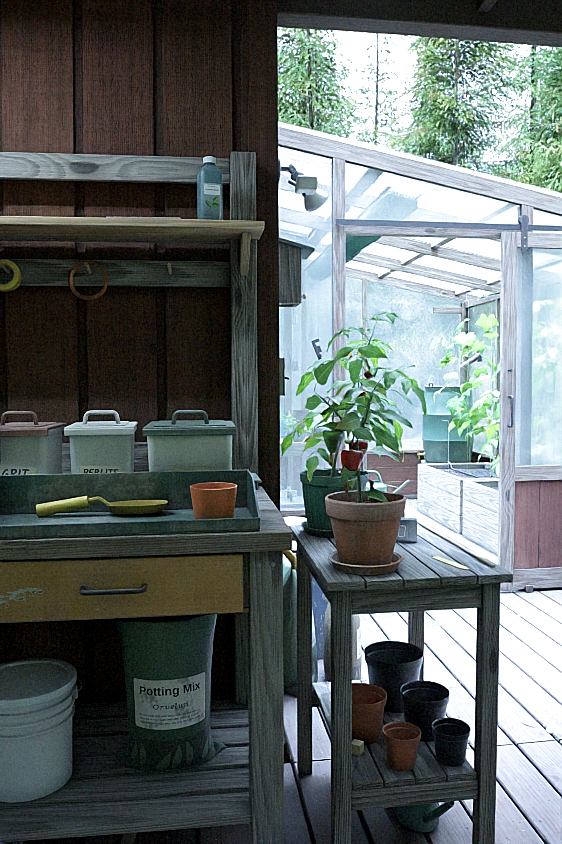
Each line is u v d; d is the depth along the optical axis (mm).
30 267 1900
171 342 2006
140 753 1638
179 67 1967
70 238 1889
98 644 2025
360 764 1614
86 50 1932
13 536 1350
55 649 2010
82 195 1962
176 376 2013
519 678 2705
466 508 5146
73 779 1624
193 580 1407
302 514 3666
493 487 5206
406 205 3816
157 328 2009
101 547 1368
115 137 1955
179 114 1974
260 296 2020
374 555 1527
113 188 1962
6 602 1361
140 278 1940
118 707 1971
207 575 1411
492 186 3717
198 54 1972
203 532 1403
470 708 2462
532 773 2040
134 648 1642
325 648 2675
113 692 2038
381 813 1858
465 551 1729
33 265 1901
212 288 2013
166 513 1595
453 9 2061
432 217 4446
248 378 1948
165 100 1967
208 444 1674
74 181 1950
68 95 1932
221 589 1416
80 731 1832
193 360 2017
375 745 1699
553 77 15740
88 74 1936
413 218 4430
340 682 1512
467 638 3140
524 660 2882
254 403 1954
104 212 1962
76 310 1969
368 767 1600
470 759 2123
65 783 1584
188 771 1659
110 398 1992
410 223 3630
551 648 3007
